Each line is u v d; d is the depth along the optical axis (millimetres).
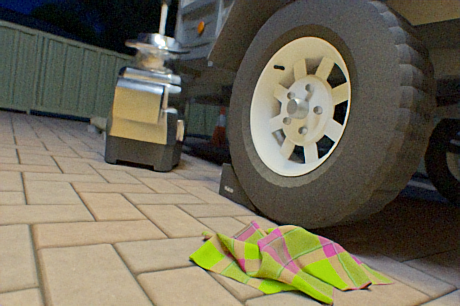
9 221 568
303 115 833
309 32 803
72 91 3855
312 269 548
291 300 459
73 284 405
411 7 814
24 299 361
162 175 1270
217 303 420
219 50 1121
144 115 1230
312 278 527
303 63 878
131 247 546
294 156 949
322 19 760
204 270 518
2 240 494
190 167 1627
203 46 1672
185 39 1852
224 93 2583
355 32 683
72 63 3814
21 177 893
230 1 1500
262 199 874
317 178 733
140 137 1306
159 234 629
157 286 436
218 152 2887
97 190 879
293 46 861
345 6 708
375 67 638
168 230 659
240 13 1055
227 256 555
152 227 662
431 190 2704
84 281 417
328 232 850
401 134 608
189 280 469
